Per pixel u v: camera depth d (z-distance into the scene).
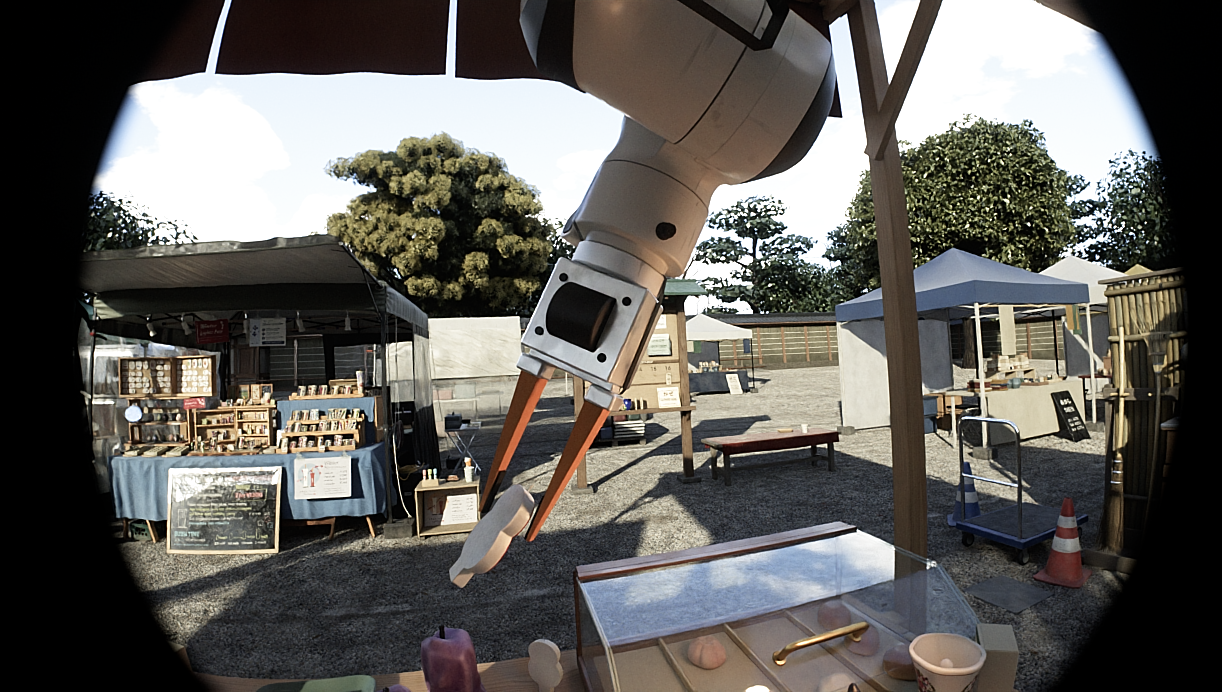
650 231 0.308
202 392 3.680
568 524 3.900
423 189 20.761
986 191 17.029
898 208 0.881
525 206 23.647
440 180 21.480
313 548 3.358
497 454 0.337
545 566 3.064
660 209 0.309
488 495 0.335
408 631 2.256
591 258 0.319
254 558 3.099
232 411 3.726
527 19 0.231
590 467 6.008
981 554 2.719
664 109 0.249
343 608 2.461
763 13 0.226
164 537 3.320
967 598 2.233
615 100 0.257
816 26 0.966
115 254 2.369
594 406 0.322
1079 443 5.176
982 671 0.439
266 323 3.607
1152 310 2.276
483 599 2.628
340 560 3.190
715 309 35.759
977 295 5.217
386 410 3.760
